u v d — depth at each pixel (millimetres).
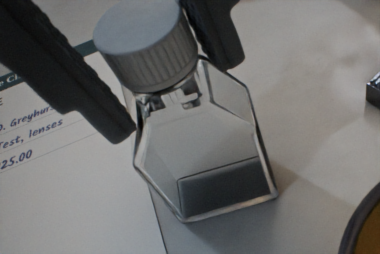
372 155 227
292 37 285
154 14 131
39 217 246
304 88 260
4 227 247
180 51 132
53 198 251
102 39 130
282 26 293
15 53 99
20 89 308
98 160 260
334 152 233
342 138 236
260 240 214
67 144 271
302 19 293
